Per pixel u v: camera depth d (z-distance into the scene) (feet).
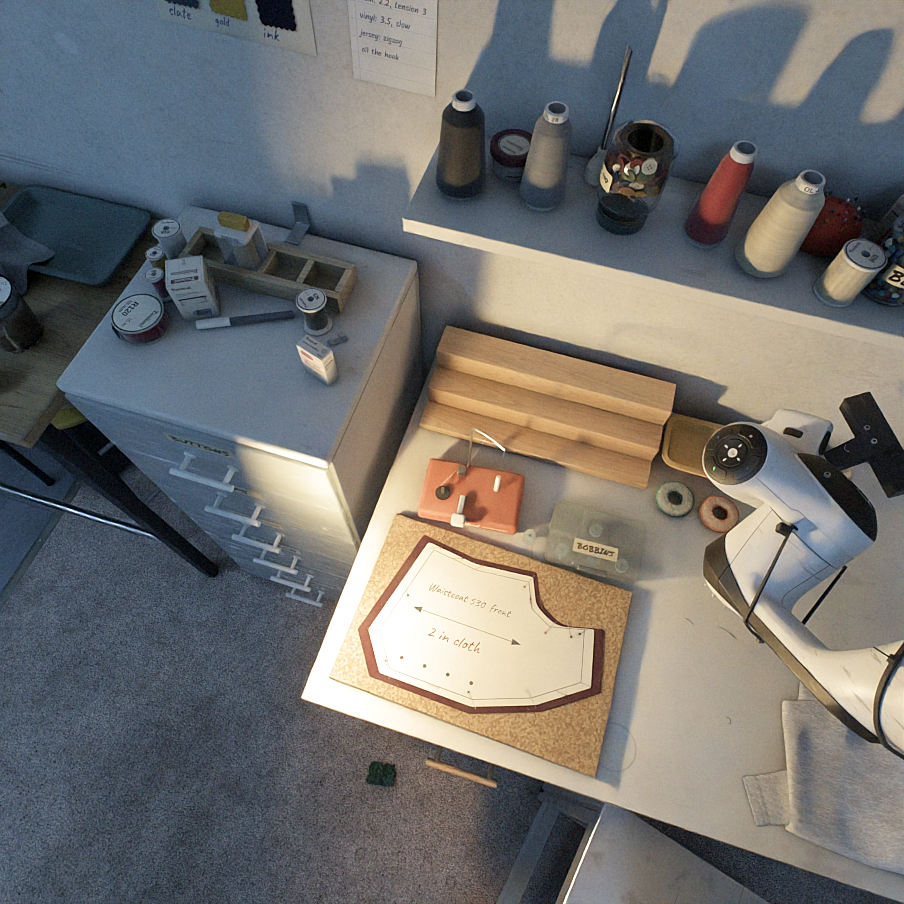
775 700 2.870
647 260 2.164
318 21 2.273
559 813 4.743
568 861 4.598
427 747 4.934
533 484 3.362
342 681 2.822
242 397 2.714
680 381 3.441
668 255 2.178
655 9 1.921
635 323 3.149
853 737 2.778
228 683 5.120
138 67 2.689
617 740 2.772
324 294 2.765
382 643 2.899
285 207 3.174
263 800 4.731
